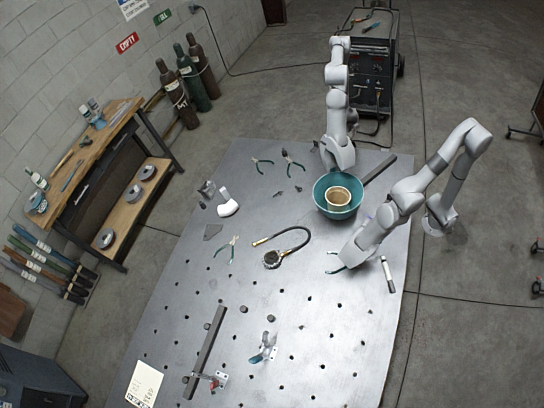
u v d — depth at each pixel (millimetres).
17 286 1397
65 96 1655
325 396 660
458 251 1603
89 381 1515
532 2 4461
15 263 1394
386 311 772
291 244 984
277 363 748
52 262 1654
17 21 1053
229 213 1090
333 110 812
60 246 1795
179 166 2557
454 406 1055
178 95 2625
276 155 1265
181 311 909
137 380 768
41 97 1460
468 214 1732
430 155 2114
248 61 3778
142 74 2346
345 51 891
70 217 1535
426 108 2456
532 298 1248
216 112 3118
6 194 1313
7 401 729
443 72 2771
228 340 819
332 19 4250
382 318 762
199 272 991
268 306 865
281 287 896
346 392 655
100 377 1533
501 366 1089
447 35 3334
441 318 1392
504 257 1476
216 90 3214
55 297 1738
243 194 1169
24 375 1012
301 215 1047
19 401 824
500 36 3185
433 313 1424
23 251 1466
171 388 742
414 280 1576
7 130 1252
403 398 1180
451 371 1189
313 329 791
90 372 1562
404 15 3971
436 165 548
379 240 726
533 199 1632
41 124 1516
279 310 849
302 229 1011
